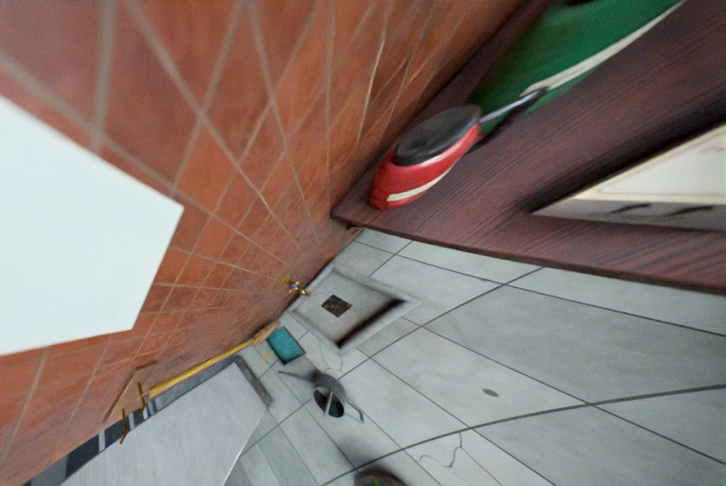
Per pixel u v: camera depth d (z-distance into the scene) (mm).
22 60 104
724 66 318
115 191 155
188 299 348
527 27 306
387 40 251
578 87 357
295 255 595
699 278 299
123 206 167
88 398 354
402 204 420
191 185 196
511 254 353
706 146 284
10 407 249
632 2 275
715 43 324
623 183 297
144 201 175
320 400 1029
